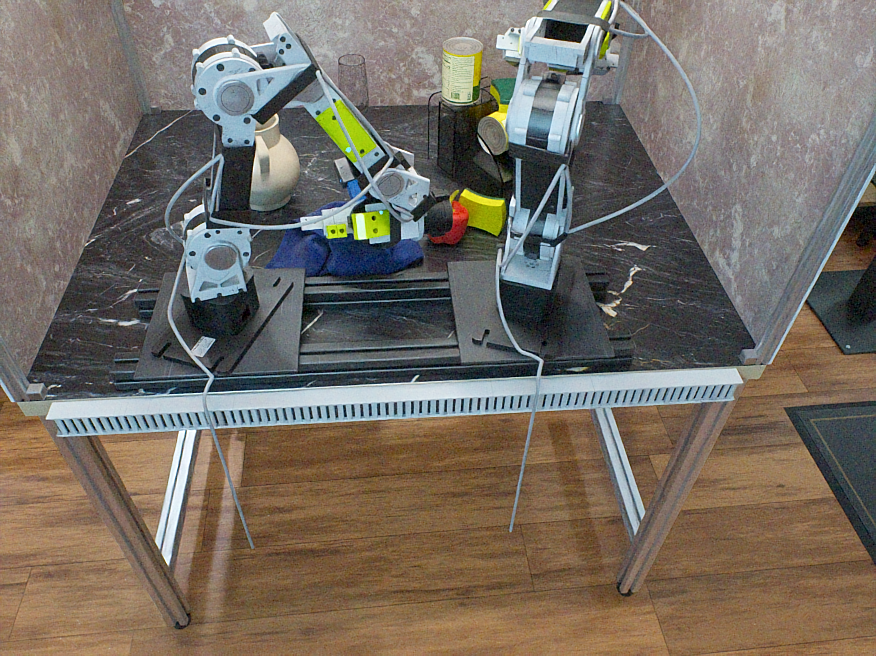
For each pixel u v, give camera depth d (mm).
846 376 2196
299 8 1473
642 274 1221
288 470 1910
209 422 966
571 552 1753
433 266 1226
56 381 1022
